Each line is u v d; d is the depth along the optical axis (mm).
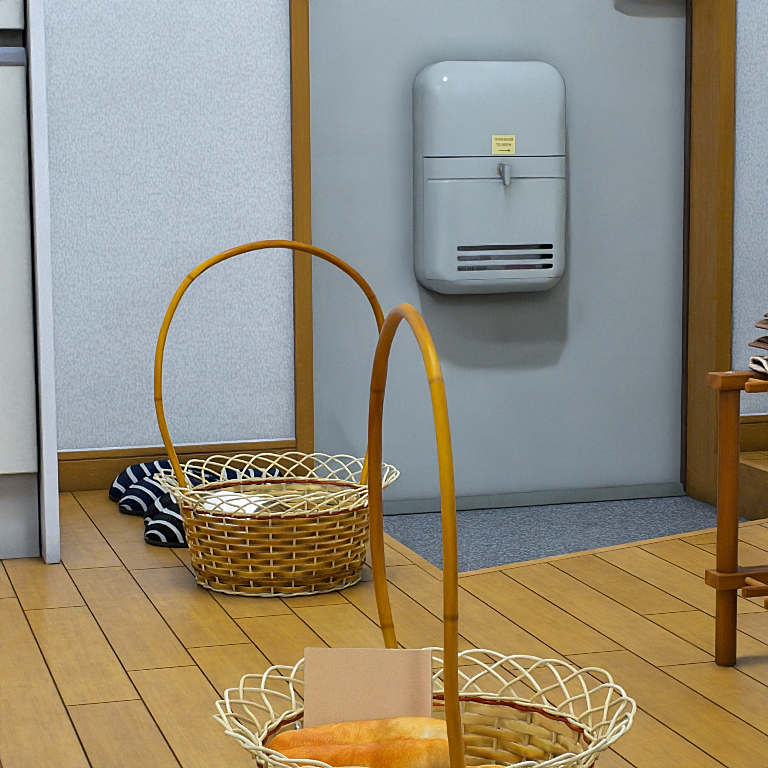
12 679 1928
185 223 3008
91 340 2986
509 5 3249
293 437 3101
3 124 2410
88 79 2937
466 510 3305
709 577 1953
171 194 2996
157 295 3008
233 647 2046
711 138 3275
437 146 3141
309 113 3033
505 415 3335
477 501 3321
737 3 3242
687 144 3358
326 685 1442
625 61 3323
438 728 1359
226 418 3064
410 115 3220
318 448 3241
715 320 3290
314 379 3225
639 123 3344
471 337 3299
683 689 1874
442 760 1341
